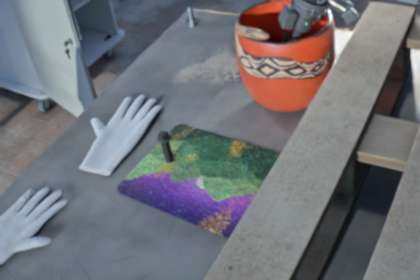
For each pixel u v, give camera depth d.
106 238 0.968
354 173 0.899
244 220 0.764
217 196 1.004
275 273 0.690
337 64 1.012
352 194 0.929
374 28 1.090
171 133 1.157
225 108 1.199
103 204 1.033
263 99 1.110
